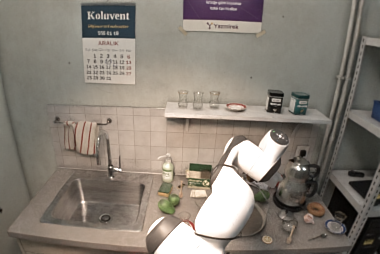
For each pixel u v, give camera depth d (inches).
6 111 58.62
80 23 51.05
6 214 58.60
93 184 61.35
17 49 53.29
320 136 59.90
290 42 51.45
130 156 63.04
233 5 48.89
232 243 43.86
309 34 50.56
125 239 43.99
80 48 53.17
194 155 62.42
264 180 30.59
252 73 54.44
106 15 50.22
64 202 54.82
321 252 42.72
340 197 60.60
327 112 57.37
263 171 29.93
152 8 49.70
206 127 59.41
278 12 49.13
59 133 61.10
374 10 47.55
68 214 56.31
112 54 53.45
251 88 55.77
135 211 60.67
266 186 57.50
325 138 58.53
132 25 50.98
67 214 55.82
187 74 54.98
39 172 66.47
